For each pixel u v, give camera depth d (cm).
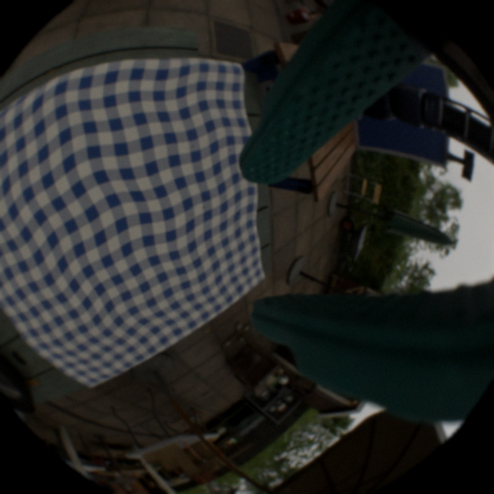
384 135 64.7
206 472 50.0
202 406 231.3
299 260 254.0
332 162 62.7
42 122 11.0
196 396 203.1
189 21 56.1
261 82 43.4
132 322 35.3
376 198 299.1
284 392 357.5
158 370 127.6
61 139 15.6
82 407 67.3
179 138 31.6
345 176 324.5
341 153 68.0
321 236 307.1
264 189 53.8
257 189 51.5
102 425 82.7
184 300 45.2
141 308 36.5
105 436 80.0
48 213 17.7
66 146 16.9
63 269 21.7
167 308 41.9
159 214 34.2
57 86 9.6
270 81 41.2
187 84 27.2
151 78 22.0
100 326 29.1
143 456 48.6
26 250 14.8
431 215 1197.5
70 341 23.0
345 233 444.3
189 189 37.2
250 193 50.1
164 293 40.2
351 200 400.0
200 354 174.9
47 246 18.5
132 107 22.6
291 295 5.5
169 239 37.5
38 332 16.1
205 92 30.7
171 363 138.3
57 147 15.6
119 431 103.3
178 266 41.0
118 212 28.0
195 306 48.6
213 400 250.1
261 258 63.7
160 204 33.7
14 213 11.6
